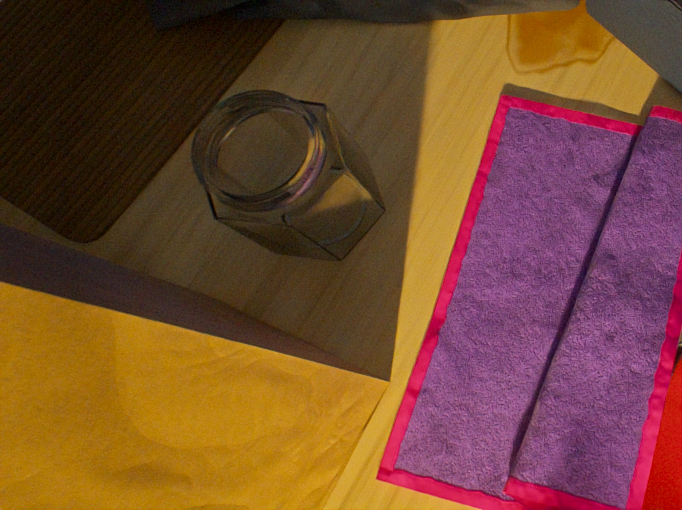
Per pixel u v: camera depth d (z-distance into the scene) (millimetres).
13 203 460
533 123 474
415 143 473
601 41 494
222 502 278
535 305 438
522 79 486
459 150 472
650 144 459
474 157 470
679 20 412
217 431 254
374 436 420
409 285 445
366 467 415
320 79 488
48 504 190
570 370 415
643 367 414
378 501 410
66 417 182
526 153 468
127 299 254
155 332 200
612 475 395
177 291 382
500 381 425
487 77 487
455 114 479
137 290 307
